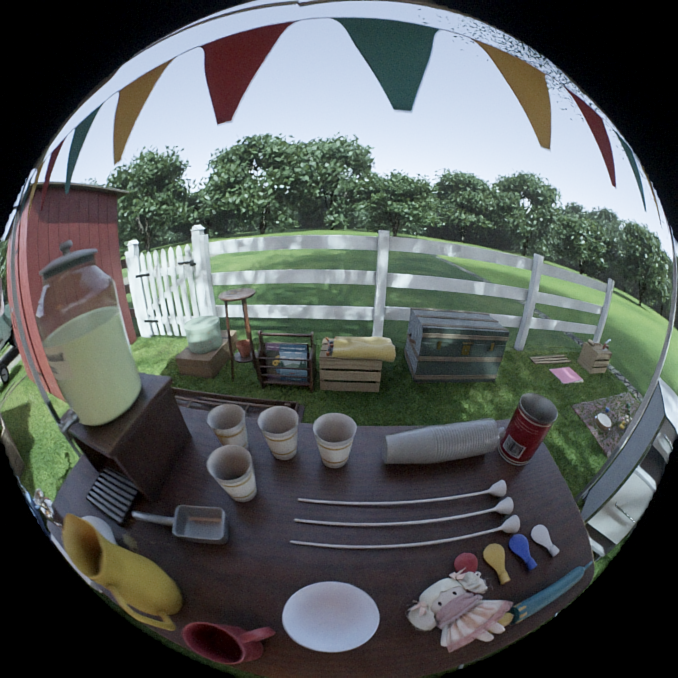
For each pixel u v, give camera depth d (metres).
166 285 2.343
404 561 0.288
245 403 1.648
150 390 0.406
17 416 0.796
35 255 0.828
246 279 2.417
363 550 0.313
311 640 0.144
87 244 1.543
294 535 0.337
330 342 1.964
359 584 0.255
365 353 1.740
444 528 0.336
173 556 0.246
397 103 0.194
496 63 0.125
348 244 2.233
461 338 1.789
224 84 0.176
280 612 0.200
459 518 0.349
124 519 0.264
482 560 0.257
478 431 0.455
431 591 0.205
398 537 0.332
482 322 1.914
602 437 1.113
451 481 0.430
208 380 1.934
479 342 1.803
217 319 2.103
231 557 0.279
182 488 0.386
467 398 1.769
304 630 0.163
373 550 0.312
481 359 1.858
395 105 0.195
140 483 0.310
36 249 0.822
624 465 0.446
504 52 0.100
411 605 0.209
